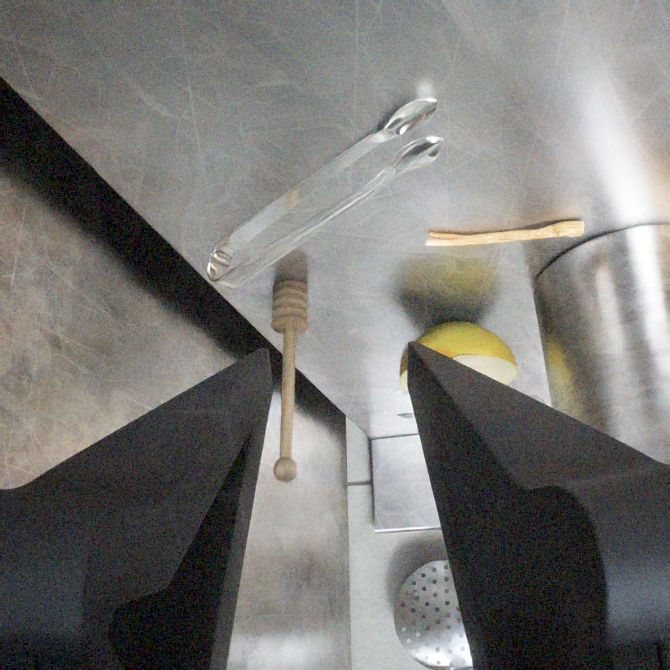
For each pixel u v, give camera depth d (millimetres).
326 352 420
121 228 289
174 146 229
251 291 339
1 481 195
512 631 79
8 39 175
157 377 304
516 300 354
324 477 534
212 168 243
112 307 275
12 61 183
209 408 88
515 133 225
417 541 597
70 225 251
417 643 510
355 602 592
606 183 252
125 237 292
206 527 91
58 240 243
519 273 325
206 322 364
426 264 316
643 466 64
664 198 260
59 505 51
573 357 285
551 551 55
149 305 306
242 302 351
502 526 69
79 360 247
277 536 417
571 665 50
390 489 601
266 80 200
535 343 412
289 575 426
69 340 242
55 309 236
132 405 279
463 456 83
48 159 241
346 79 201
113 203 285
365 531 618
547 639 78
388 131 220
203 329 359
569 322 291
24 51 180
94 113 210
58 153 247
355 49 189
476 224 282
